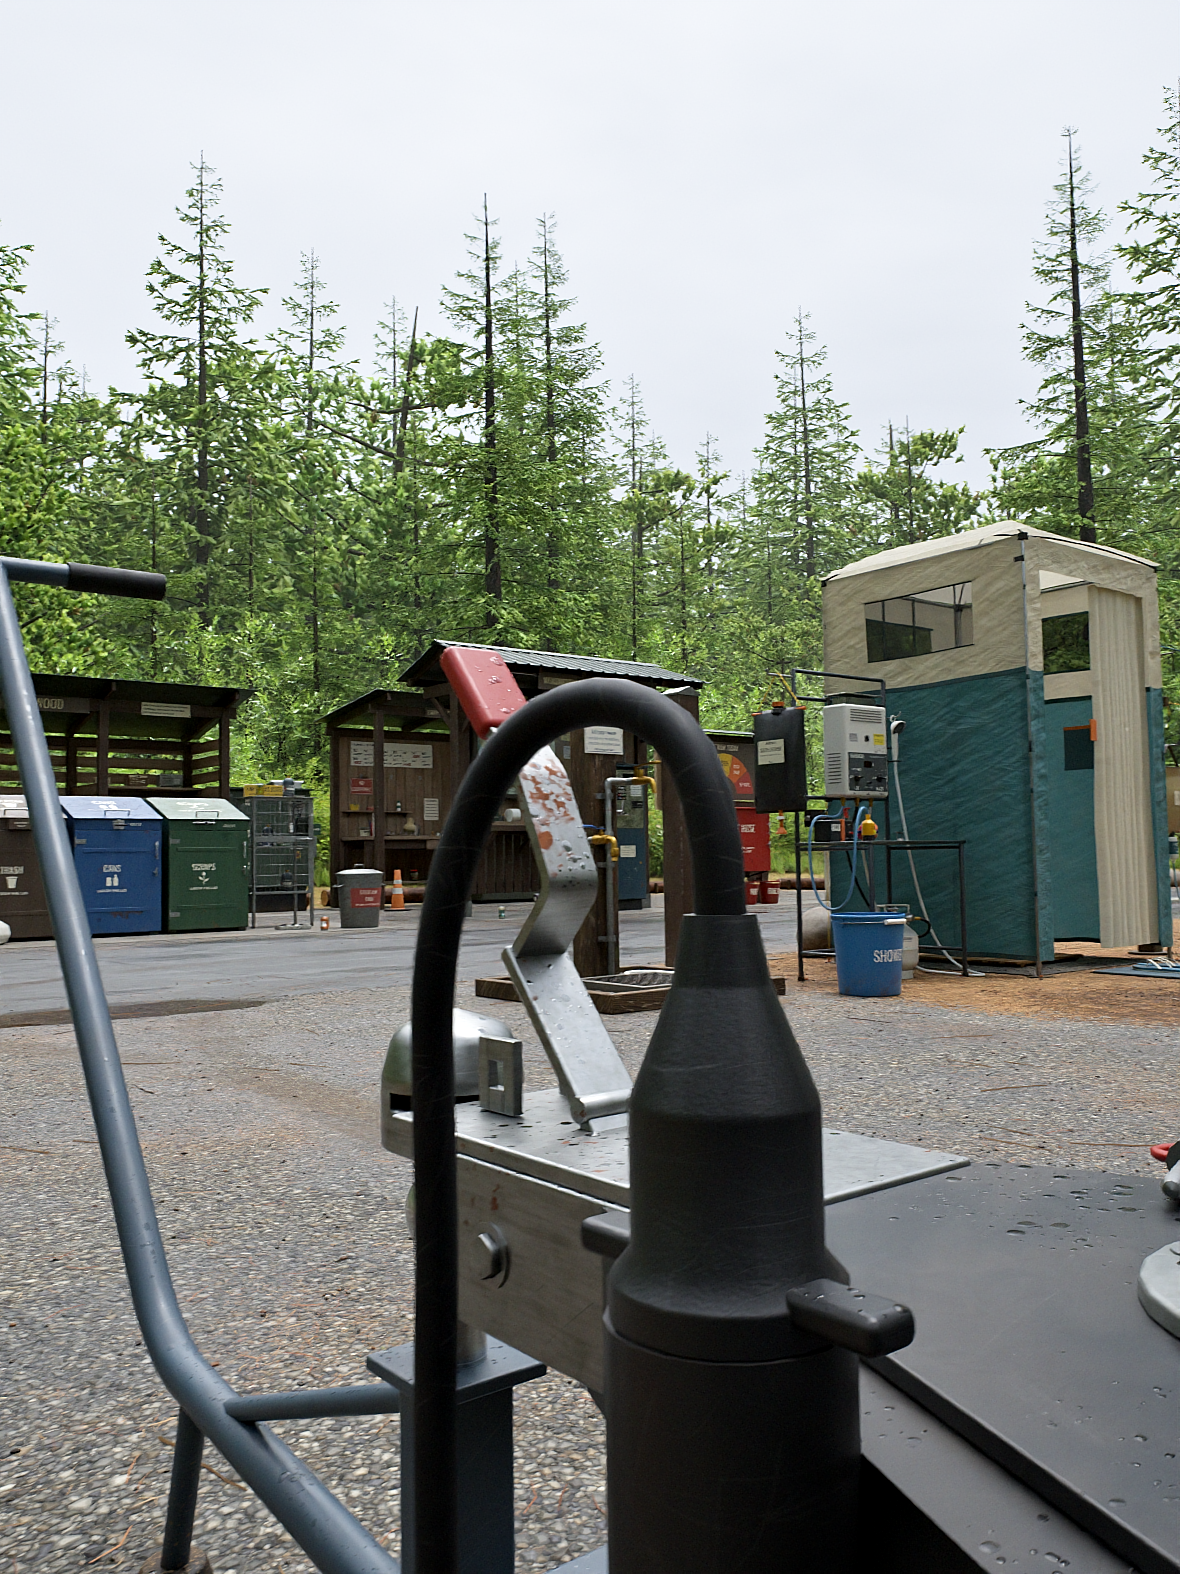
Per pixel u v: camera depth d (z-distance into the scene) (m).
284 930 10.126
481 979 4.987
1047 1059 3.249
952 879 5.725
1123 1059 3.230
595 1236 0.291
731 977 0.260
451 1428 0.316
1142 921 5.994
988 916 5.561
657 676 12.675
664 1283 0.250
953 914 5.711
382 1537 1.000
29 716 1.314
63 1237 1.827
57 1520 1.034
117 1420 1.220
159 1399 1.266
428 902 0.318
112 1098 1.062
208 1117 2.680
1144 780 6.110
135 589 1.559
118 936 9.651
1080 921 6.460
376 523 30.266
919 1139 2.353
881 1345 0.229
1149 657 6.110
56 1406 1.254
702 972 0.261
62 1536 1.010
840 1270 0.261
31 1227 1.880
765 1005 0.261
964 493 36.261
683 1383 0.242
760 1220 0.247
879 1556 0.251
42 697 12.022
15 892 9.123
